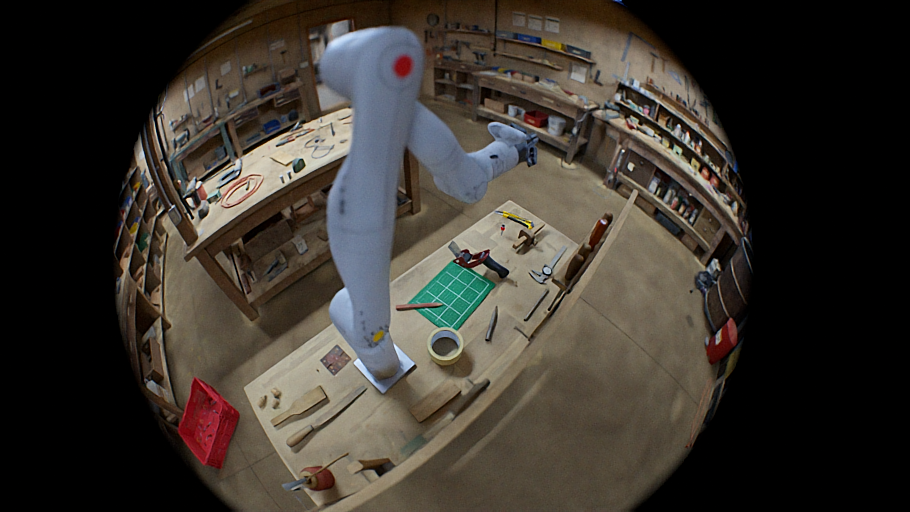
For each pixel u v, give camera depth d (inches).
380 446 22.67
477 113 146.90
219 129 117.62
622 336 63.08
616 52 74.82
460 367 28.46
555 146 121.83
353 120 9.17
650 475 31.79
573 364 59.72
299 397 25.55
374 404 25.70
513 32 104.07
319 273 79.65
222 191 54.69
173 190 33.61
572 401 53.44
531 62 118.41
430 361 28.98
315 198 93.56
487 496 40.31
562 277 26.61
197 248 42.23
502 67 134.79
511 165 22.36
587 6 63.24
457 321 32.00
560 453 45.20
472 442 49.44
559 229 90.87
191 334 62.41
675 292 70.79
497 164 20.88
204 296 72.85
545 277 35.64
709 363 48.73
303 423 23.58
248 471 38.37
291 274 71.41
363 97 8.45
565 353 61.90
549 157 125.88
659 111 77.44
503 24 110.19
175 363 53.86
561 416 51.37
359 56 7.35
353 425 24.03
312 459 20.87
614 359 58.99
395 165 11.65
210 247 47.62
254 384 25.82
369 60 7.48
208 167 133.45
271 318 69.07
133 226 54.28
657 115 79.97
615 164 100.24
